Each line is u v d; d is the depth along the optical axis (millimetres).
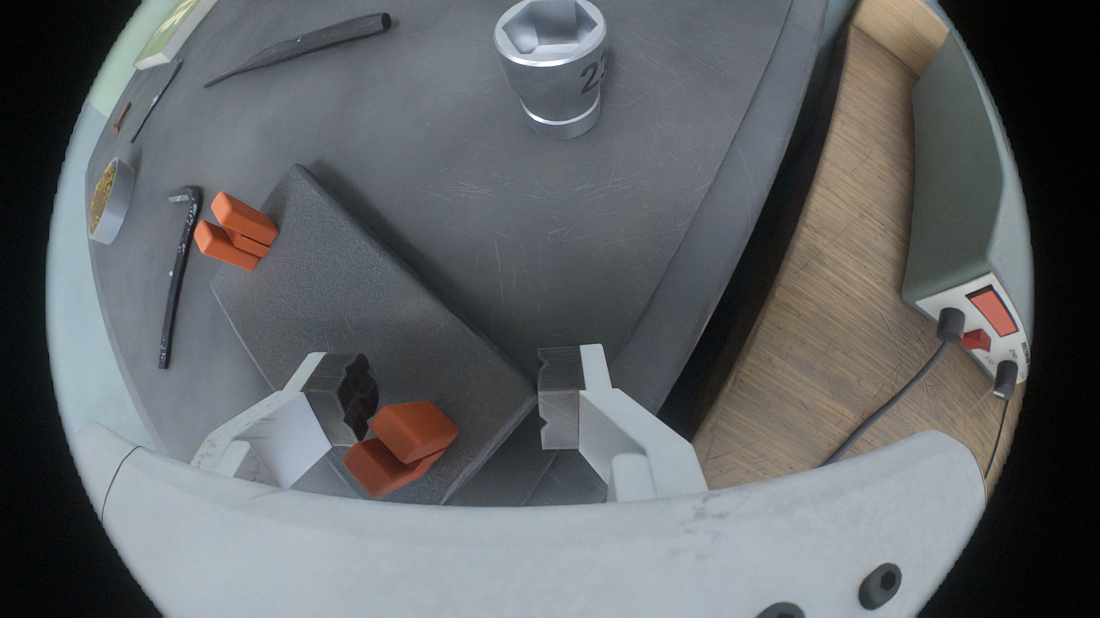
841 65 173
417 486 94
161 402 130
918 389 130
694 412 167
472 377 98
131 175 168
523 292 115
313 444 80
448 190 125
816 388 141
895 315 139
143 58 202
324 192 118
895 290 141
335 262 111
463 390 98
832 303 146
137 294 147
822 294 148
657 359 109
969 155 88
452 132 130
